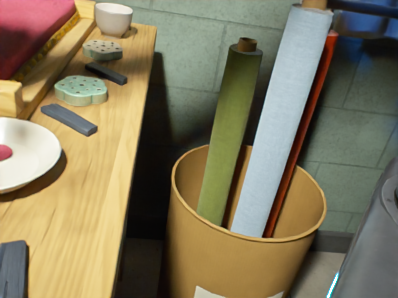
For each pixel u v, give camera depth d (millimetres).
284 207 1120
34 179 358
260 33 1044
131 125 476
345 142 1251
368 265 303
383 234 338
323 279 1382
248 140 1225
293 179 1071
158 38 1035
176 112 1157
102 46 662
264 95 1144
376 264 304
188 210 825
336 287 308
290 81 679
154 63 1071
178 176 1012
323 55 798
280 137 737
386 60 1107
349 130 1227
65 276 273
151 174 1274
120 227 324
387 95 1168
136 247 1368
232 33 1039
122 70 627
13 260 265
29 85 484
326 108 1180
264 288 875
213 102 1146
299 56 655
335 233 1462
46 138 387
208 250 832
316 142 1244
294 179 1068
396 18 865
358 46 1080
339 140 1246
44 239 299
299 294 1307
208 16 1011
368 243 329
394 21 935
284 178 964
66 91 490
